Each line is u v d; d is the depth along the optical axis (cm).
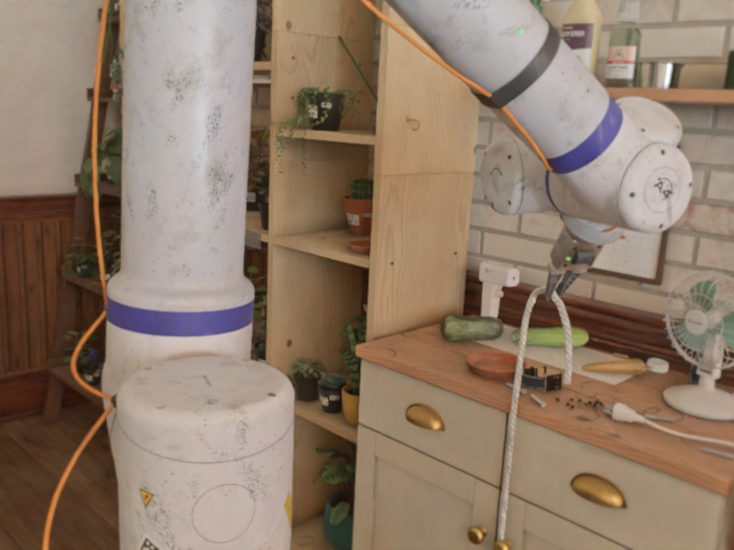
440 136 171.7
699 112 148.2
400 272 170.7
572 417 127.4
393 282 169.6
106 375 80.8
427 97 166.1
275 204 188.1
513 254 183.4
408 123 163.3
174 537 62.2
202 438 60.4
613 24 158.6
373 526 166.6
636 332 161.0
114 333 77.7
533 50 71.0
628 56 142.9
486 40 69.5
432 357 154.9
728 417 128.8
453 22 68.6
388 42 154.4
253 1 75.4
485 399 137.3
